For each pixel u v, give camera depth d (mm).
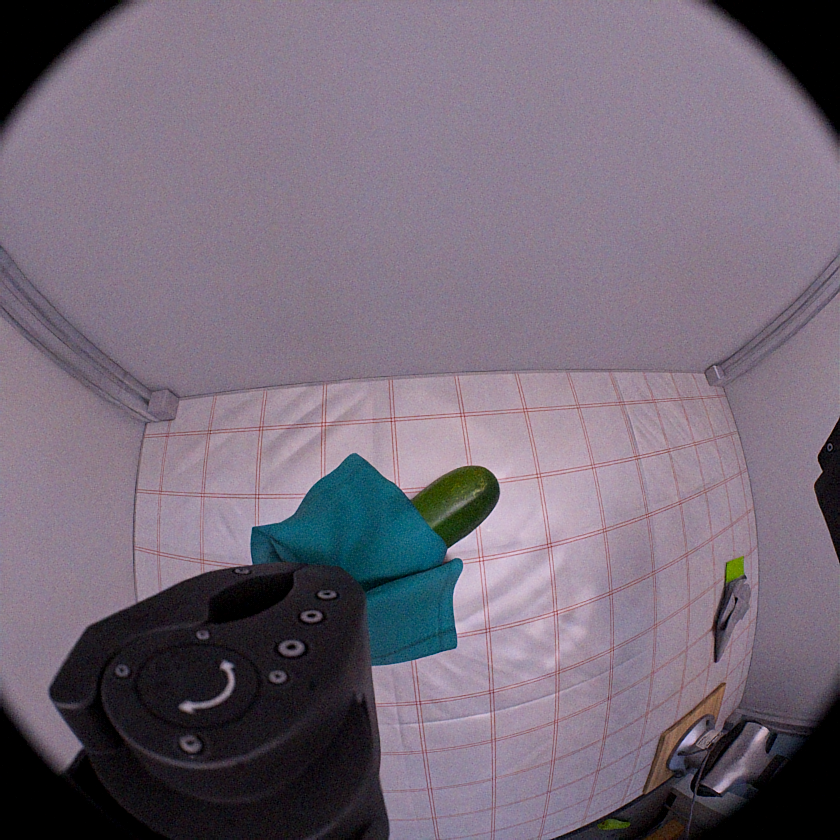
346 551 208
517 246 157
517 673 193
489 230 147
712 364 312
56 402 126
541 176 111
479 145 97
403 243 153
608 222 132
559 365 303
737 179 63
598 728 153
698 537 237
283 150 88
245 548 227
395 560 193
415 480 261
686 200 99
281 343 226
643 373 321
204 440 264
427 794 126
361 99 73
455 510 201
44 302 86
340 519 222
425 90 71
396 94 72
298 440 270
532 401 295
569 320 229
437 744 160
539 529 247
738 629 171
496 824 93
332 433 274
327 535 200
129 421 236
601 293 194
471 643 206
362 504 239
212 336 200
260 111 66
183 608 50
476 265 172
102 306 129
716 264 139
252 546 215
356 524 229
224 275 149
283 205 117
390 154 101
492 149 99
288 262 153
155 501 233
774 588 156
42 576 71
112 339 163
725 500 254
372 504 231
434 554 197
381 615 153
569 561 235
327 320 209
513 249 160
